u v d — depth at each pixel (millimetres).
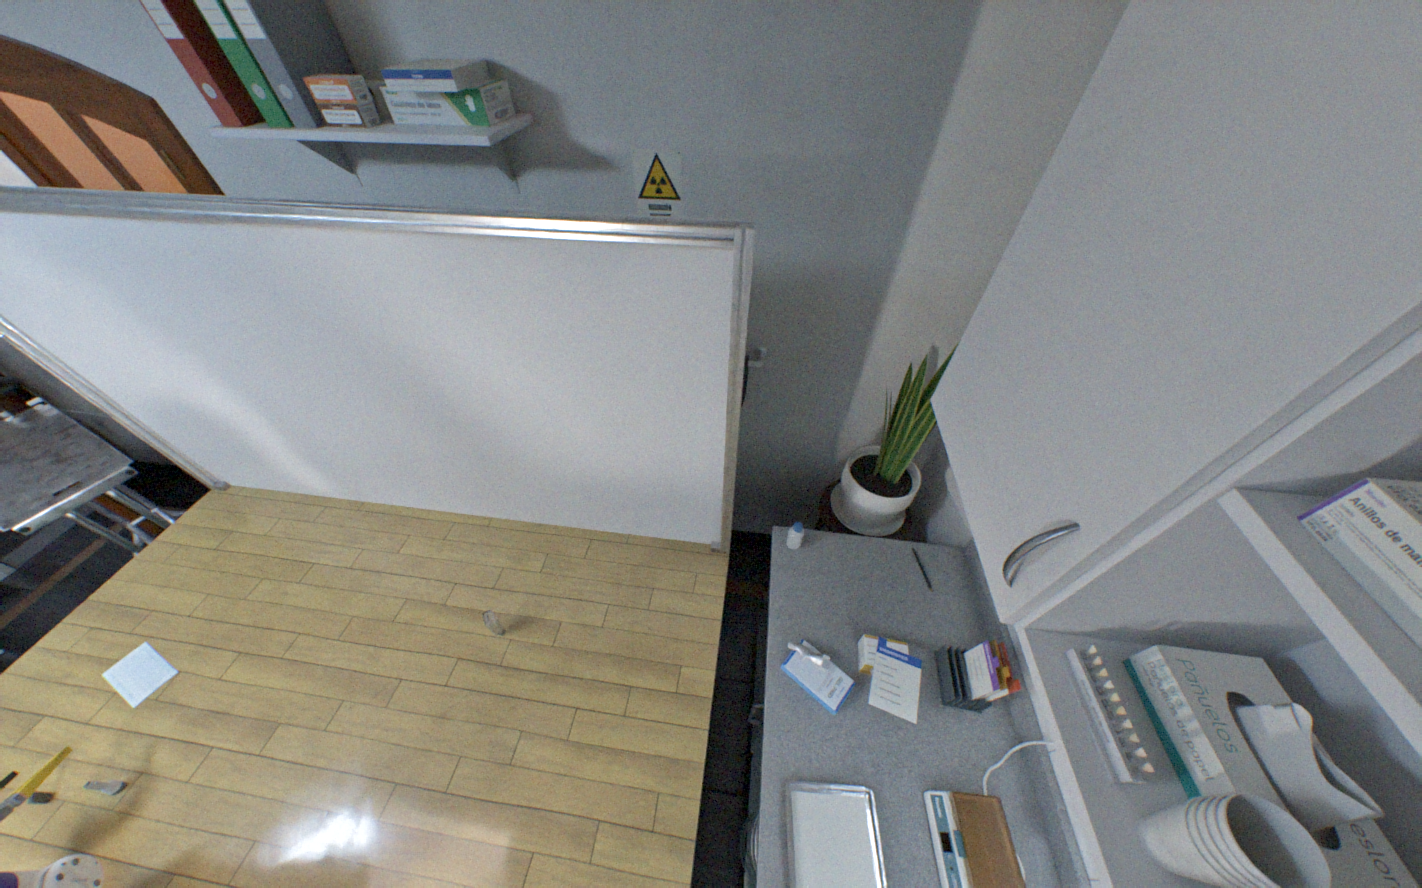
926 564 1295
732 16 895
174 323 1026
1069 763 500
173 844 935
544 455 1197
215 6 834
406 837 940
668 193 1154
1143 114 467
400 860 915
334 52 993
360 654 1195
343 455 1341
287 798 986
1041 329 599
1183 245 406
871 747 989
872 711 1038
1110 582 493
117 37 1075
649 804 975
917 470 1477
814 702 1051
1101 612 543
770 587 1252
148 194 786
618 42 949
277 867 909
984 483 701
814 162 1059
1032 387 605
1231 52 380
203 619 1263
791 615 1194
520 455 1212
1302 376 308
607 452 1148
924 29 869
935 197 1077
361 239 798
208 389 1194
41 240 903
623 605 1283
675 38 931
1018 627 612
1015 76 900
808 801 924
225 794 991
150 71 1119
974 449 743
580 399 1019
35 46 1110
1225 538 413
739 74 960
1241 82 370
